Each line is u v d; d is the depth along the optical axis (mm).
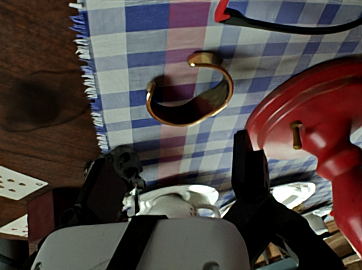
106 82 214
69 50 183
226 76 213
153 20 179
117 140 280
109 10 166
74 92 215
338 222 258
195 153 338
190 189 385
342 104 266
